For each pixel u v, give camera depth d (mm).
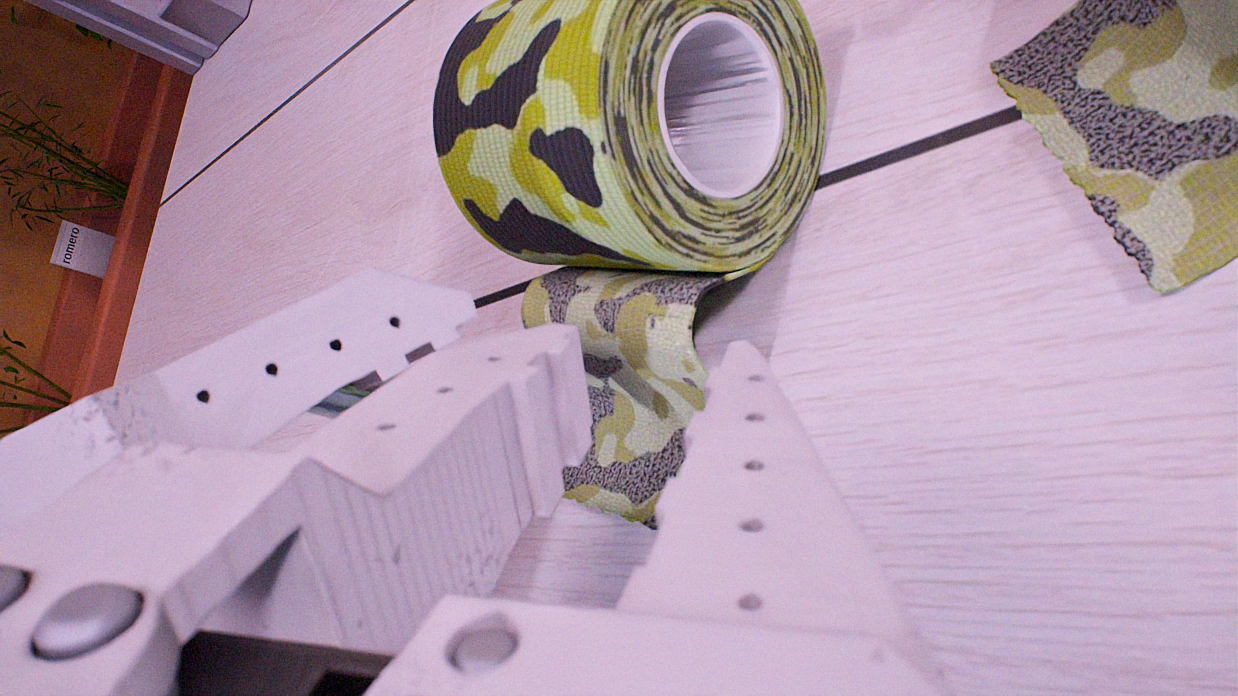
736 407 96
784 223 170
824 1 187
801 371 166
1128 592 118
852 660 50
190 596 59
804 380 165
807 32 169
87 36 1263
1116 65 137
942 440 142
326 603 73
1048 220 140
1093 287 132
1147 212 128
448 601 59
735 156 173
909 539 142
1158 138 130
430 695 52
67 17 511
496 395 104
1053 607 124
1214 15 120
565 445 121
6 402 1051
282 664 61
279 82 432
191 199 486
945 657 133
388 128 326
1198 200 124
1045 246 139
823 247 170
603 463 195
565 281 186
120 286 990
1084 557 123
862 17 178
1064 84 142
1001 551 131
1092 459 126
